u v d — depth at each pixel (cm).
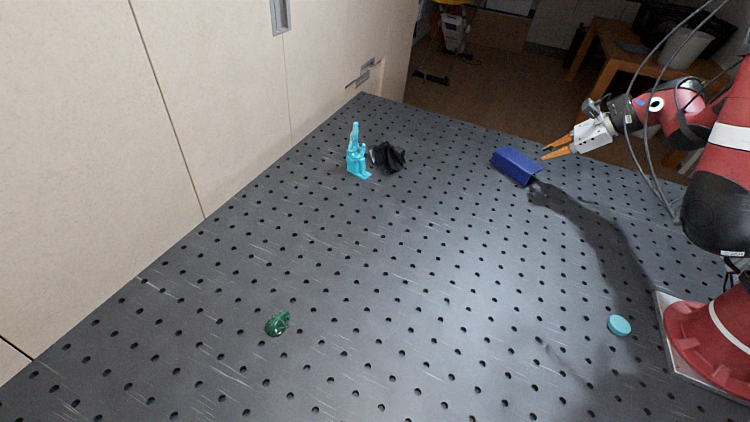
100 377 56.8
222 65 86.8
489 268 82.8
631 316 76.9
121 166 70.8
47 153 57.8
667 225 102.4
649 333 73.9
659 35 290.1
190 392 56.5
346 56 150.4
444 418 57.5
